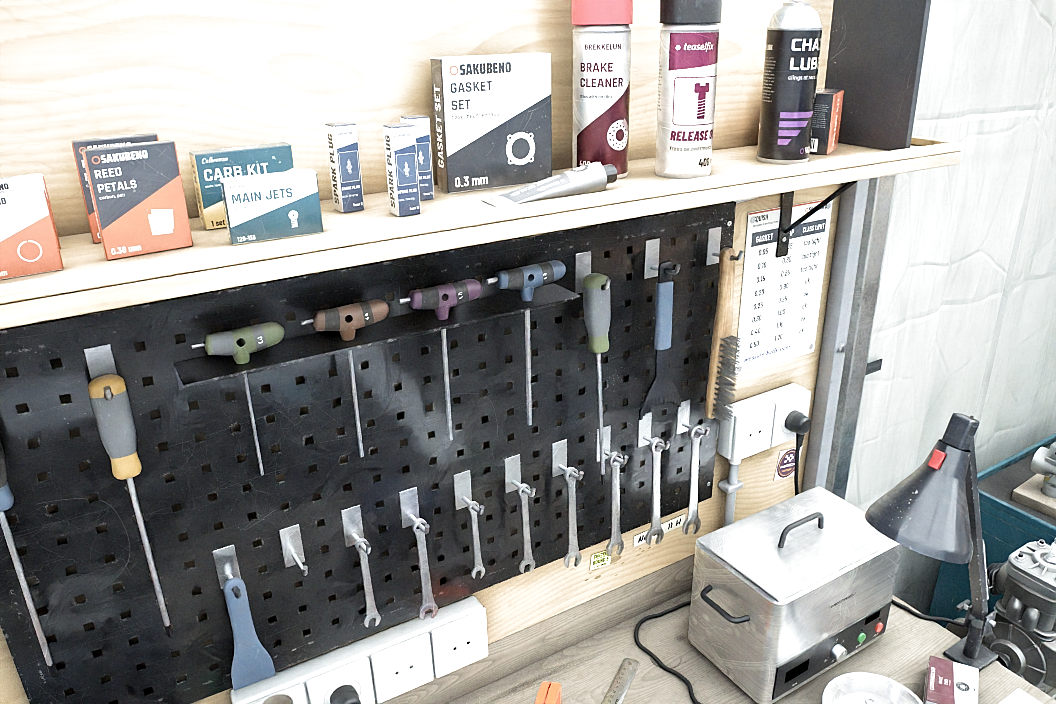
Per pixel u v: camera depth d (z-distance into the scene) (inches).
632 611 53.37
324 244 25.92
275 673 37.28
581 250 40.37
